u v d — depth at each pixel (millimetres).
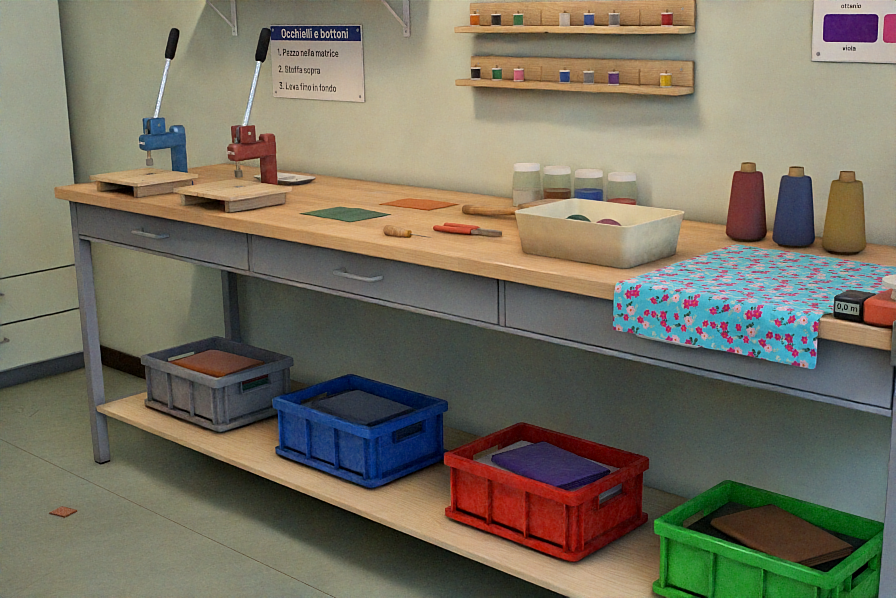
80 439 4134
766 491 2657
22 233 4604
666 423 3099
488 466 2837
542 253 2564
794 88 2686
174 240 3366
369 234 2847
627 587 2600
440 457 3307
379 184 3608
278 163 3974
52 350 4770
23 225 4602
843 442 2766
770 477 2917
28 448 4059
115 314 4862
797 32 2656
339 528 3396
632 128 3001
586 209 2717
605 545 2801
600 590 2589
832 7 2585
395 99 3549
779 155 2742
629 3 2925
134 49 4422
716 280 2316
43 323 4724
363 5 3567
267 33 3298
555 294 2461
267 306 4160
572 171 3154
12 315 4623
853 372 2044
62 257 4743
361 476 3167
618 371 3174
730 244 2646
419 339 3671
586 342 2429
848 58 2582
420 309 2741
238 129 3291
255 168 4015
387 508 3033
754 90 2754
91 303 3790
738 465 2973
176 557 3237
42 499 3635
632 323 2293
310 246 2965
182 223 3323
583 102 3089
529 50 3176
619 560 2725
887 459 2699
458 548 2810
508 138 3282
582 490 2687
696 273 2375
